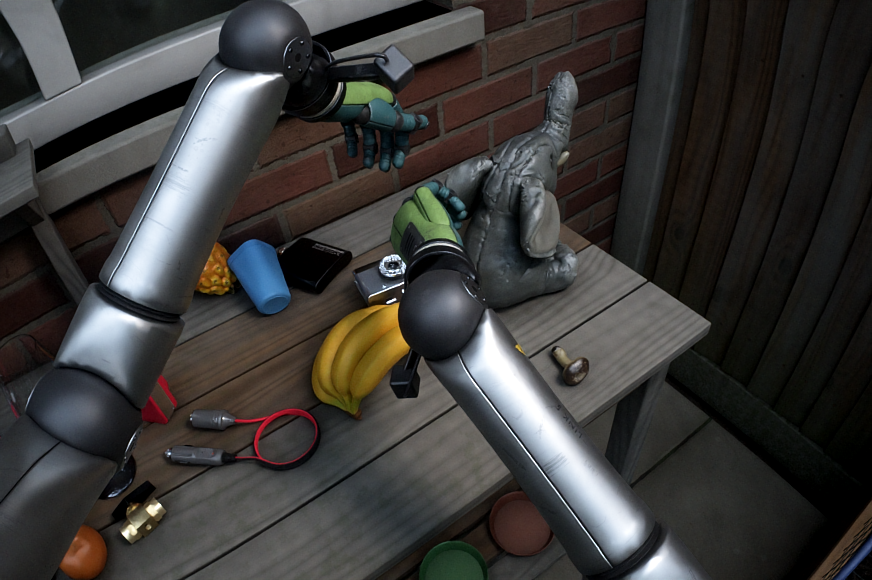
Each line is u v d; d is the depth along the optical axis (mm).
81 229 775
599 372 730
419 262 502
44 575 291
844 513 1201
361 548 598
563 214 1432
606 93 1271
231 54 424
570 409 695
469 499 626
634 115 1360
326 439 695
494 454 661
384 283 811
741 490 1454
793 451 1427
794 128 1064
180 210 421
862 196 992
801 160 1078
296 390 751
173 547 611
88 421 396
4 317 761
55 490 327
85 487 358
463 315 428
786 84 1027
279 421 719
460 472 649
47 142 748
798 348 1299
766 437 1498
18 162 599
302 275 875
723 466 1510
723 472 1498
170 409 728
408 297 441
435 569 1173
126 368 419
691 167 1333
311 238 978
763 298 1325
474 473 647
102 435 403
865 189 979
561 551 1179
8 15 631
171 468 683
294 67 441
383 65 437
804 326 1257
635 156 1418
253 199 912
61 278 738
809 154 1056
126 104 794
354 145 656
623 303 810
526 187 700
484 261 761
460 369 429
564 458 412
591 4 1096
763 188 1194
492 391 420
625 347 755
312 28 895
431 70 972
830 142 1004
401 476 652
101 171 717
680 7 1112
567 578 1350
